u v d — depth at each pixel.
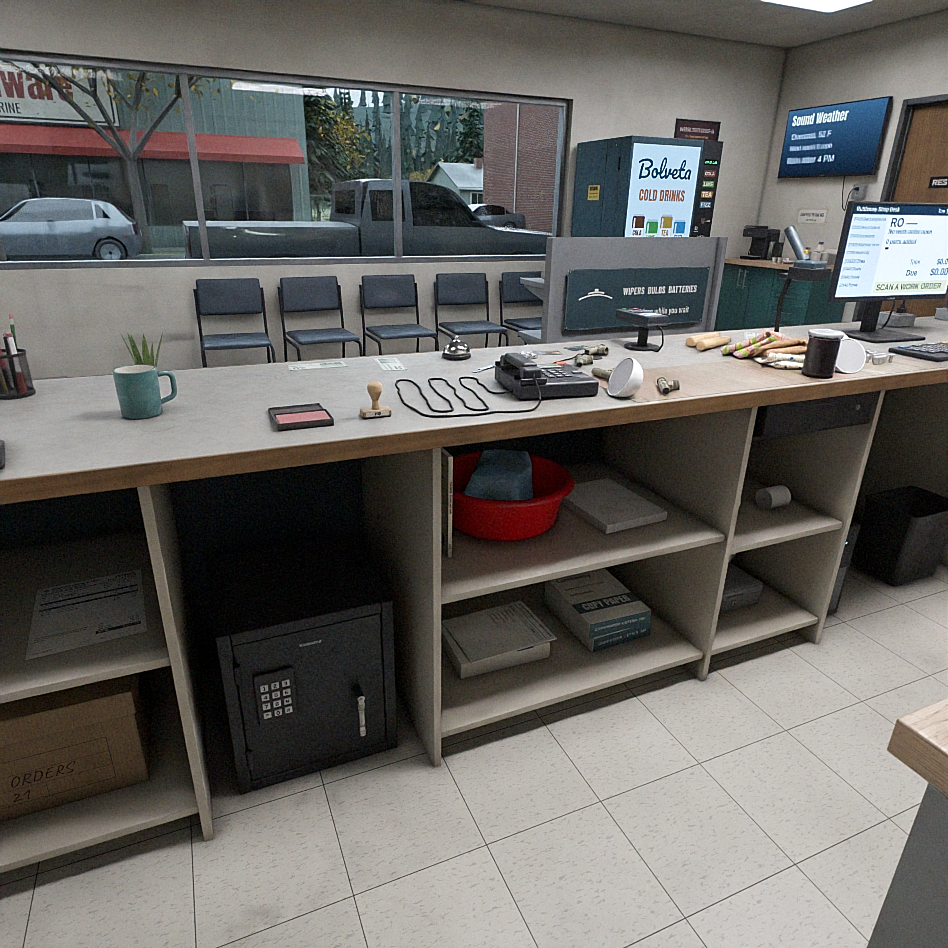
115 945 1.263
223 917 1.316
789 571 2.233
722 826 1.530
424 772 1.661
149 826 1.410
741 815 1.558
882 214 2.153
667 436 1.990
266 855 1.443
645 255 3.447
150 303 4.612
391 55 4.664
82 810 1.426
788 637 2.213
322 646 1.532
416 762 1.690
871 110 5.216
